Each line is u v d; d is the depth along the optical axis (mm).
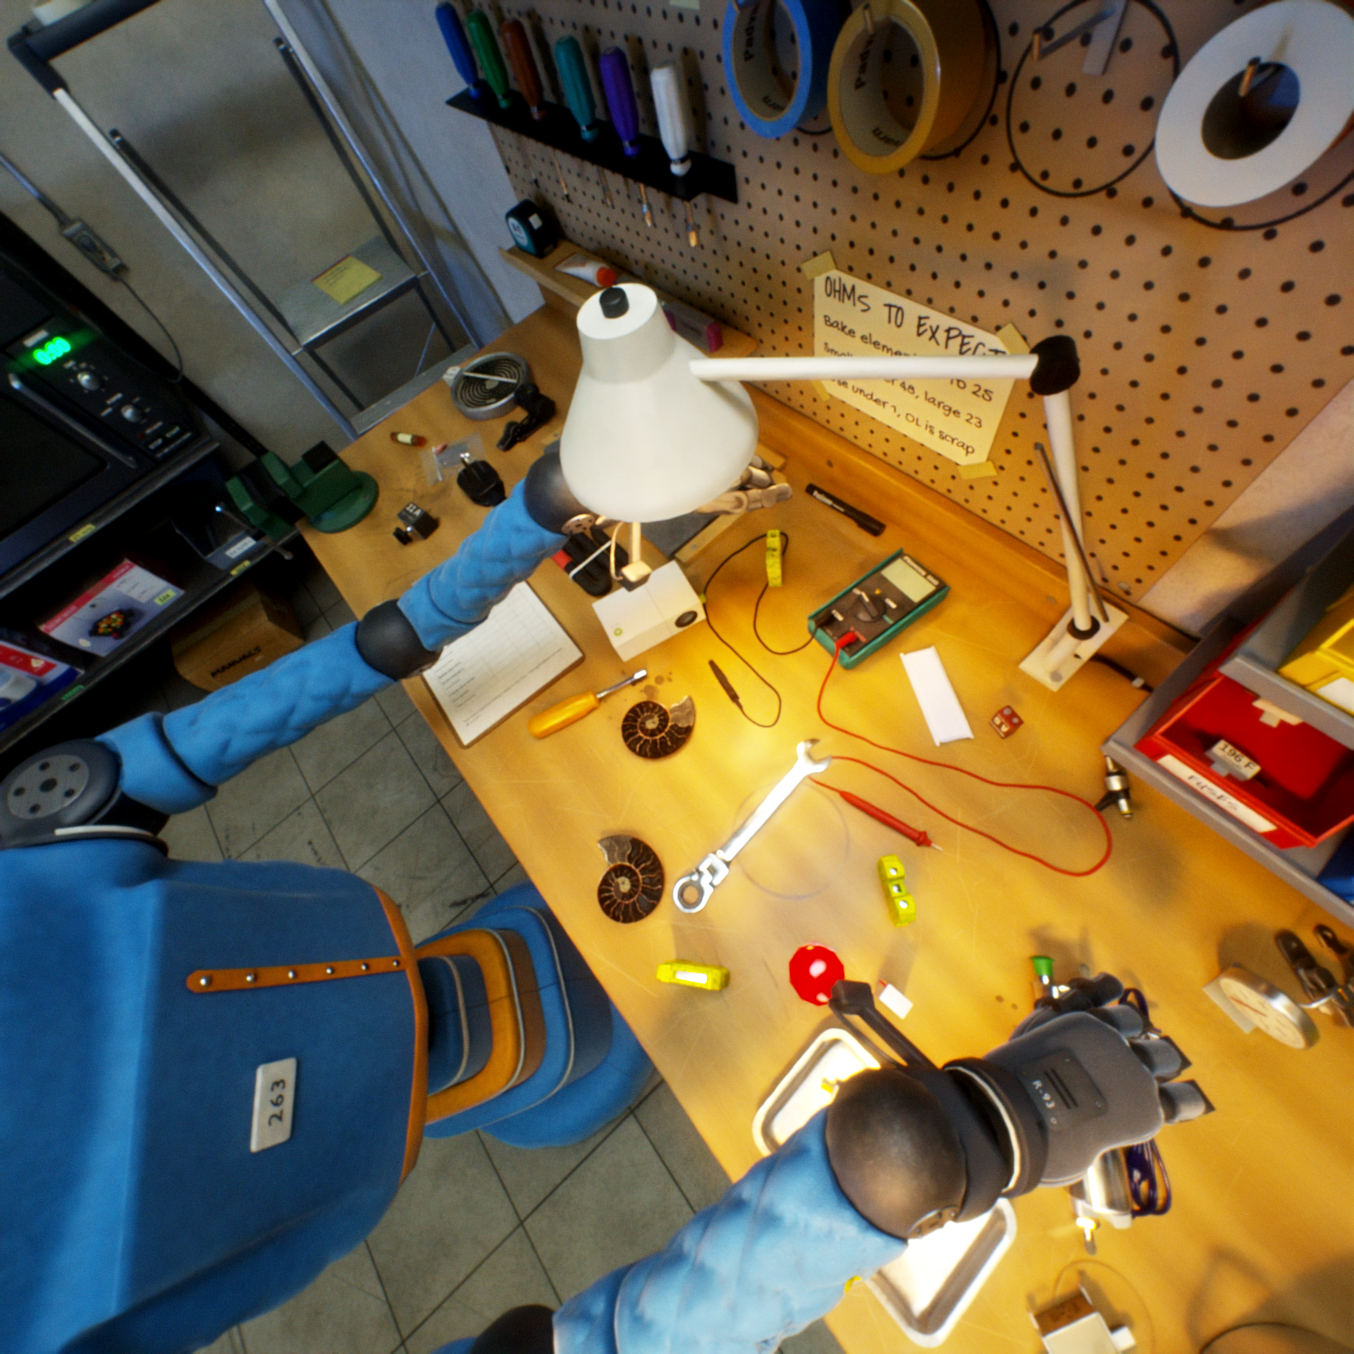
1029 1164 322
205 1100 492
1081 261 462
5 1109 395
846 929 662
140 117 1461
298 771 1995
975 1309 515
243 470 2066
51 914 481
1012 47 405
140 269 1626
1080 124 406
